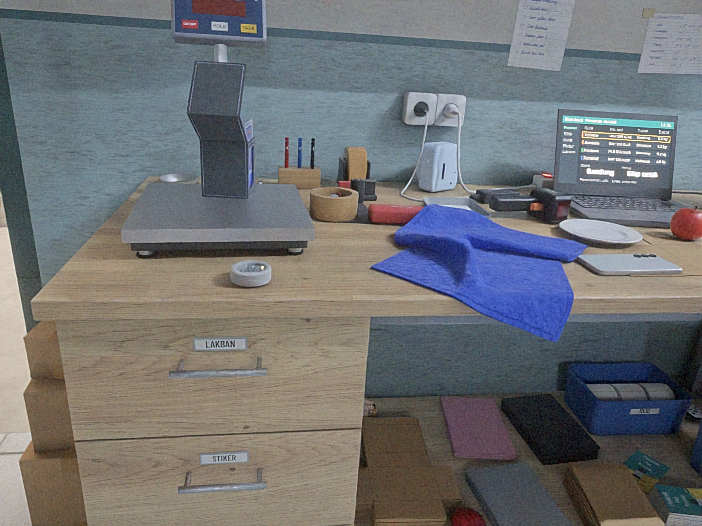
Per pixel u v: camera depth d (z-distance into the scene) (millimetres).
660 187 1404
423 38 1355
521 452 1506
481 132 1466
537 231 1129
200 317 744
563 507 1329
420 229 1068
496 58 1399
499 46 1389
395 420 1514
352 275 847
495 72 1412
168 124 1344
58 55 1254
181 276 803
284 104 1366
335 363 817
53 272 1441
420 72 1385
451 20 1349
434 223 1088
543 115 1474
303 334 790
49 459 1267
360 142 1429
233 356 787
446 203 1266
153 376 781
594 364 1729
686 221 1105
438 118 1395
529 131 1485
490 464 1454
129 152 1356
